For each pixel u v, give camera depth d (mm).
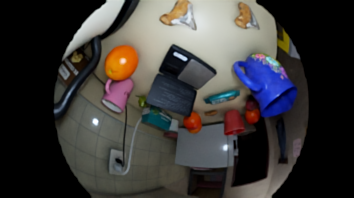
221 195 384
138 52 137
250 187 518
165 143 533
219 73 174
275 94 50
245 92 211
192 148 432
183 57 138
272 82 56
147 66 173
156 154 432
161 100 186
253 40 74
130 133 327
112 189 101
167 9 60
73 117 83
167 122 370
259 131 2430
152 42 120
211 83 206
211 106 305
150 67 176
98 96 201
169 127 380
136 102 328
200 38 110
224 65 152
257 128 2565
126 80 192
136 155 314
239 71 86
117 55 85
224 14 54
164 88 189
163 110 366
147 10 55
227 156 311
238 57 124
